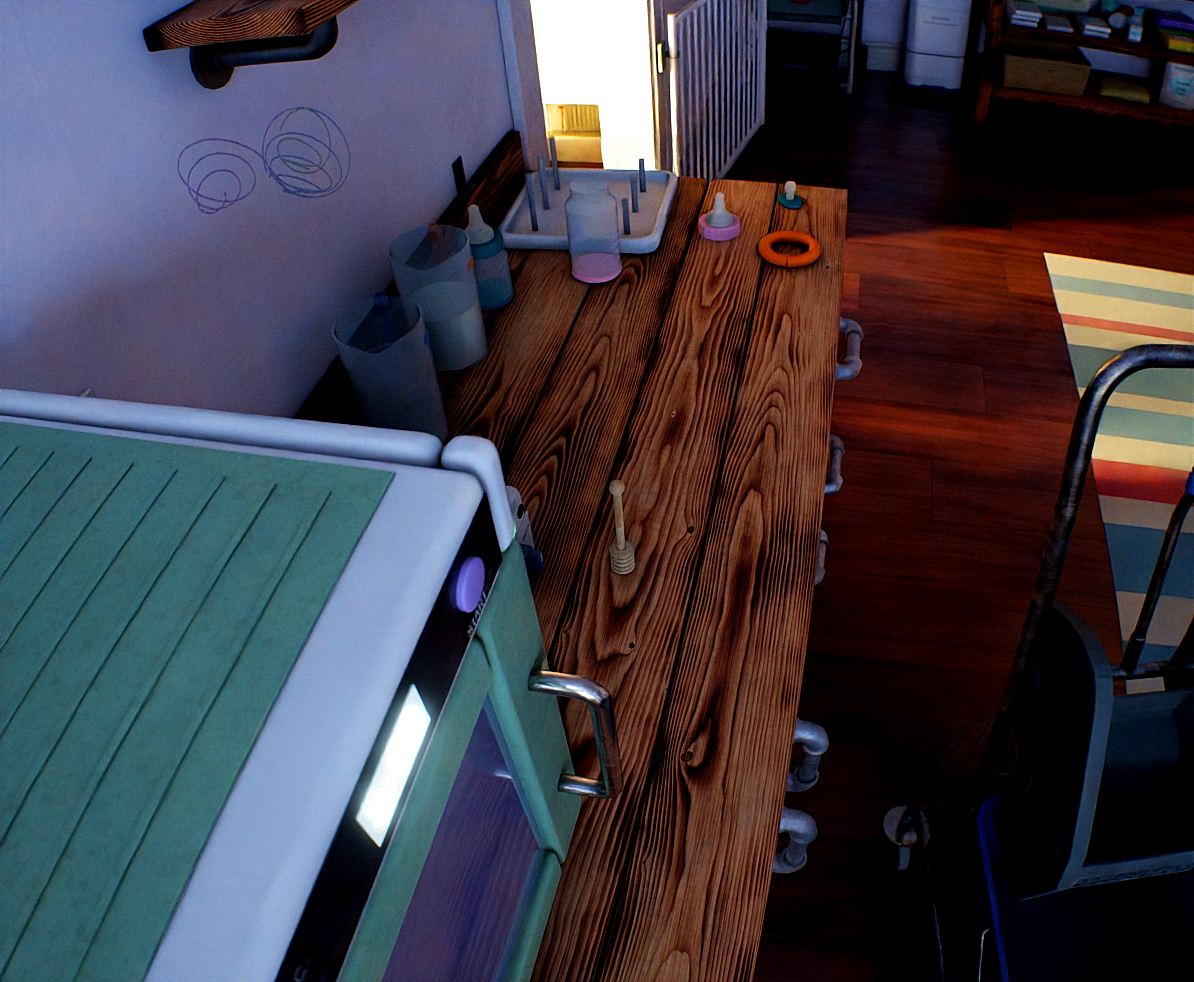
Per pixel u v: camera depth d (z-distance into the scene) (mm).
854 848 1372
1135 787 972
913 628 1667
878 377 2189
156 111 593
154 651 285
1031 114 3345
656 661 717
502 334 1041
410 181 1026
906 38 3403
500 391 967
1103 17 3144
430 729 315
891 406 2112
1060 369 2177
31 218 500
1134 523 1797
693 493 844
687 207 1228
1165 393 2086
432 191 1089
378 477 337
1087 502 1854
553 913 575
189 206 655
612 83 2240
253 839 238
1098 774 777
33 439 371
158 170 610
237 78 677
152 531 325
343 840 253
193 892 226
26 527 331
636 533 814
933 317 2355
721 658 715
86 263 557
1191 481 770
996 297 2411
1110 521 1807
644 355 995
